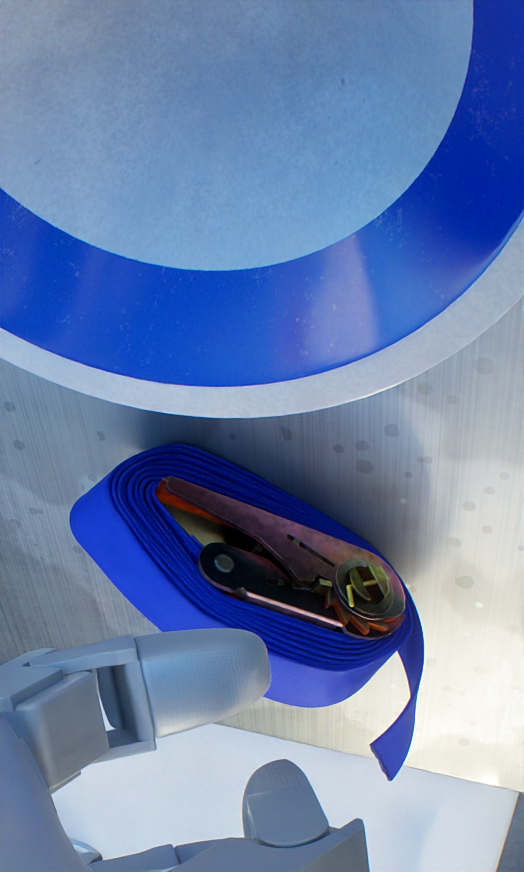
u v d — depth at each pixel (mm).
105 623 471
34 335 264
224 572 333
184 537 341
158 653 244
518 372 285
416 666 355
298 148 231
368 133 216
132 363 260
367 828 584
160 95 244
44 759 225
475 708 411
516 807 1893
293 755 549
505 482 319
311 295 236
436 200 205
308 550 343
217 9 228
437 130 199
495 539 339
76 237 259
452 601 370
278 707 467
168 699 243
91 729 236
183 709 244
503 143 183
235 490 355
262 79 232
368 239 223
